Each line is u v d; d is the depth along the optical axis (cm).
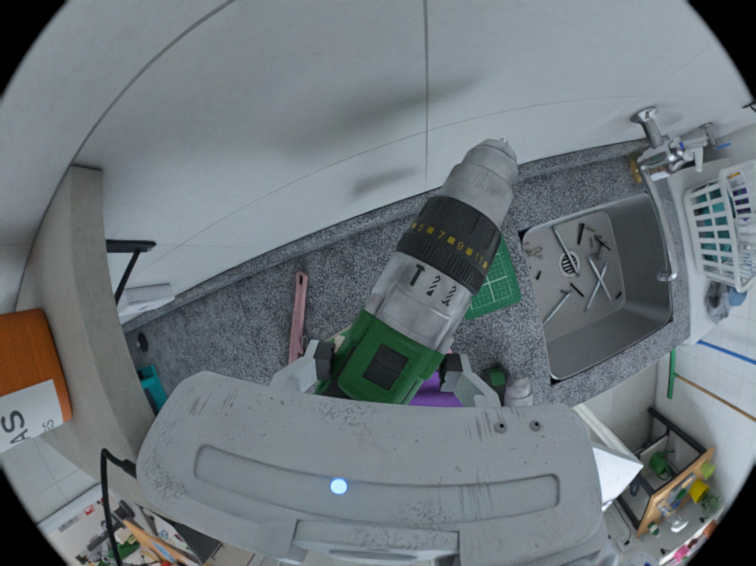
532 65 14.5
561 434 9.5
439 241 14.1
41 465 28.1
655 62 10.9
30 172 5.6
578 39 10.7
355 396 14.1
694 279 45.6
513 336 54.6
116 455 8.8
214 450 8.4
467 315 55.7
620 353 50.0
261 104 13.1
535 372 54.3
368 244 58.1
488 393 12.8
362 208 47.4
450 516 7.1
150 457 6.5
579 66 14.2
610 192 47.8
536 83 17.3
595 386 51.7
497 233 14.7
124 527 82.2
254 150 17.8
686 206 43.5
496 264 53.9
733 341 51.0
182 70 7.9
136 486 8.9
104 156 9.5
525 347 54.4
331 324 60.8
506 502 7.3
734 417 41.3
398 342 14.1
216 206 24.3
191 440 8.2
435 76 15.2
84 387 8.7
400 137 24.0
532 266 73.1
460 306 15.0
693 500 48.8
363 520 7.0
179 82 8.5
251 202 27.2
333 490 7.9
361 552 5.9
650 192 29.4
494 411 11.0
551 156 44.3
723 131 30.5
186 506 5.3
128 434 8.5
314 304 61.1
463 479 8.2
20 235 8.0
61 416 8.6
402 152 27.9
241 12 6.4
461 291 14.4
